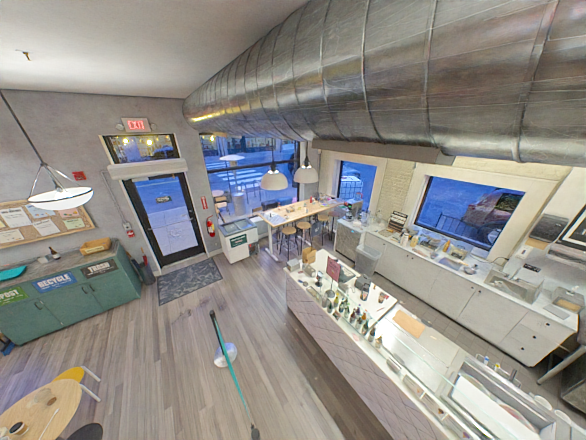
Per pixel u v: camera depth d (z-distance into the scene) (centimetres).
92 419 206.8
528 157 37.0
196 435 195.4
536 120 29.7
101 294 310.2
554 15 23.1
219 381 236.9
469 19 28.6
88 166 284.2
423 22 32.9
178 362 256.5
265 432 196.9
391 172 393.0
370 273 383.8
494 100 31.2
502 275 272.9
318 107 61.6
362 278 253.8
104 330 297.9
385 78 41.4
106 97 268.7
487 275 266.7
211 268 425.1
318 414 208.8
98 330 298.0
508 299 237.9
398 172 381.3
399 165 375.7
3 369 250.4
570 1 22.0
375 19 38.9
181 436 194.9
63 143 261.6
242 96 99.0
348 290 239.1
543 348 225.0
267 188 345.6
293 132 87.3
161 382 236.5
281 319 311.9
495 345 271.2
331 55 49.3
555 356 257.2
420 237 337.7
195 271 416.8
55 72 160.0
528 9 24.3
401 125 46.4
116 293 322.8
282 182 346.8
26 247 278.3
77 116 259.8
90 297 302.7
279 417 207.0
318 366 250.5
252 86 87.4
